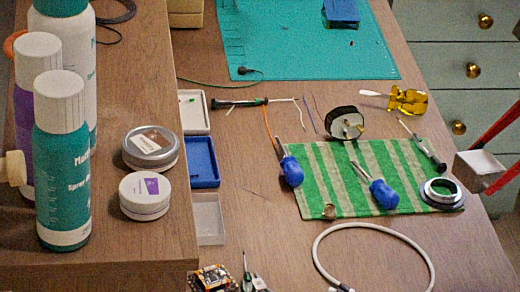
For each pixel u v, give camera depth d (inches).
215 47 71.47
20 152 28.57
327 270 54.58
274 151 62.51
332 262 55.10
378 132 64.96
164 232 40.32
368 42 73.52
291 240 56.23
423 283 54.37
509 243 102.65
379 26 75.62
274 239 56.19
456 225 58.35
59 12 38.80
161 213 40.74
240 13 75.35
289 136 63.86
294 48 72.06
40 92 34.89
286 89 68.01
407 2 86.09
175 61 69.64
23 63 36.94
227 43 71.87
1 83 58.37
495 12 87.90
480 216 59.16
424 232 57.65
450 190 60.58
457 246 56.93
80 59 40.16
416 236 57.33
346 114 62.84
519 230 104.37
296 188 59.58
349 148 63.08
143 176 41.29
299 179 59.08
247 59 70.42
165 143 43.38
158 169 42.92
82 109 35.86
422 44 88.90
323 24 75.04
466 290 54.21
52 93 34.89
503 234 103.68
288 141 63.44
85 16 39.53
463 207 59.42
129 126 45.67
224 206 58.05
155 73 49.22
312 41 73.01
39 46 37.17
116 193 41.96
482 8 87.47
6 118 45.43
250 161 61.53
